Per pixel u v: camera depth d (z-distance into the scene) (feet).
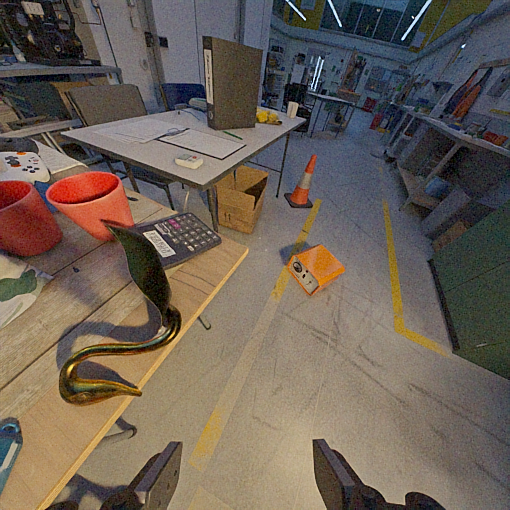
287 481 1.972
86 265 0.915
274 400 2.492
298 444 2.211
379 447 2.284
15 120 5.028
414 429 2.462
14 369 0.591
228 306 3.328
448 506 1.928
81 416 0.552
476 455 2.305
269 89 22.401
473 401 2.804
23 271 0.827
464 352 3.173
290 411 2.433
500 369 3.034
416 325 3.662
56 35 4.434
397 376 2.935
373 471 2.113
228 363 2.715
